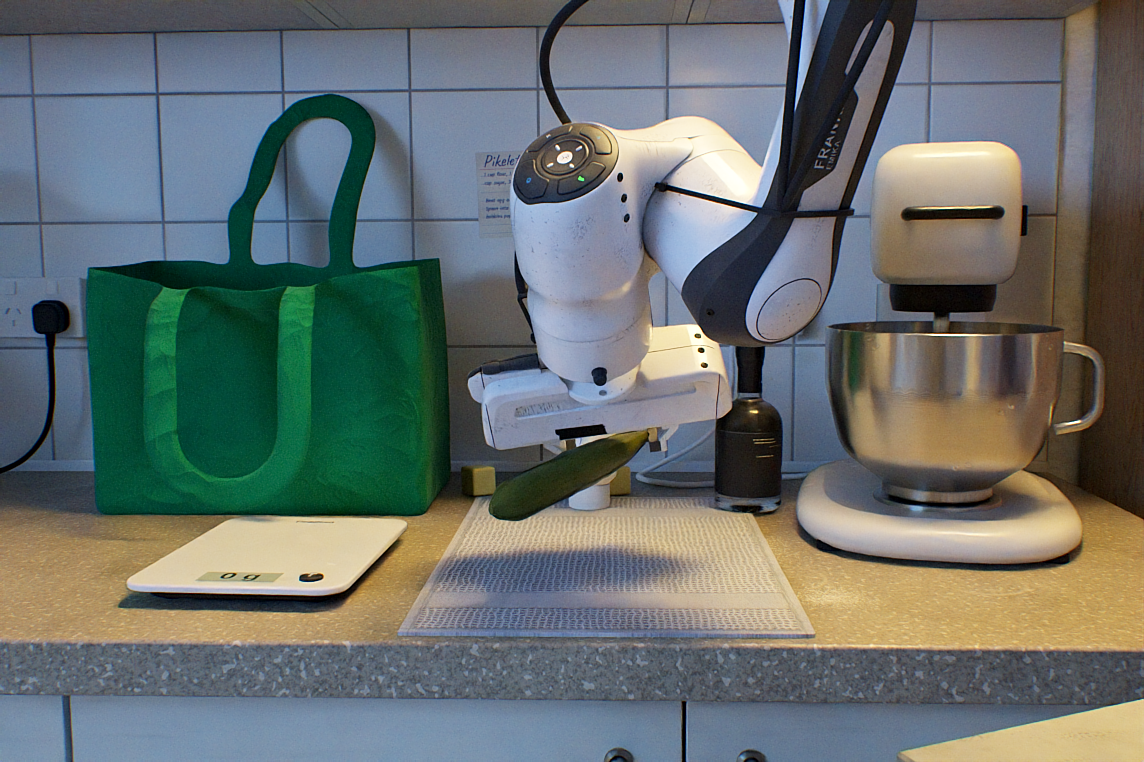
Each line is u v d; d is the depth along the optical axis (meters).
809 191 0.666
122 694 0.760
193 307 1.093
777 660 0.739
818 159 0.655
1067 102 1.289
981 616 0.794
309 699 0.797
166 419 1.013
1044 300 1.307
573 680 0.746
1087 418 0.968
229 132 1.325
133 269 1.203
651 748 0.790
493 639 0.753
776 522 1.079
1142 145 1.161
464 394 1.347
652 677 0.743
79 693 0.762
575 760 0.794
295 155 1.324
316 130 1.320
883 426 0.938
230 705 0.800
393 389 1.106
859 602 0.828
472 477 1.183
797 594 0.848
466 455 1.355
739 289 0.690
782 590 0.846
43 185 1.341
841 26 0.614
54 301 1.321
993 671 0.733
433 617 0.790
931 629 0.767
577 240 0.711
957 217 0.887
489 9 1.203
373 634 0.764
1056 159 1.289
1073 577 0.888
